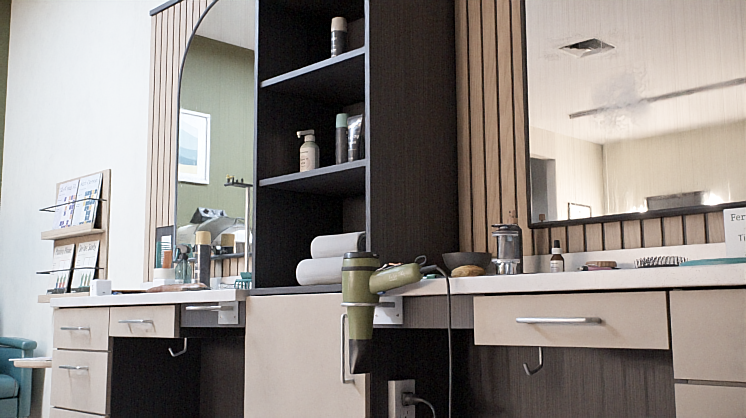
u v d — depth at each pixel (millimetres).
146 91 3703
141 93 3734
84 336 3037
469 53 2323
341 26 2464
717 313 1383
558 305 1605
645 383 1867
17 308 4522
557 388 2029
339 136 2419
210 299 2441
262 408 2273
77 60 4257
